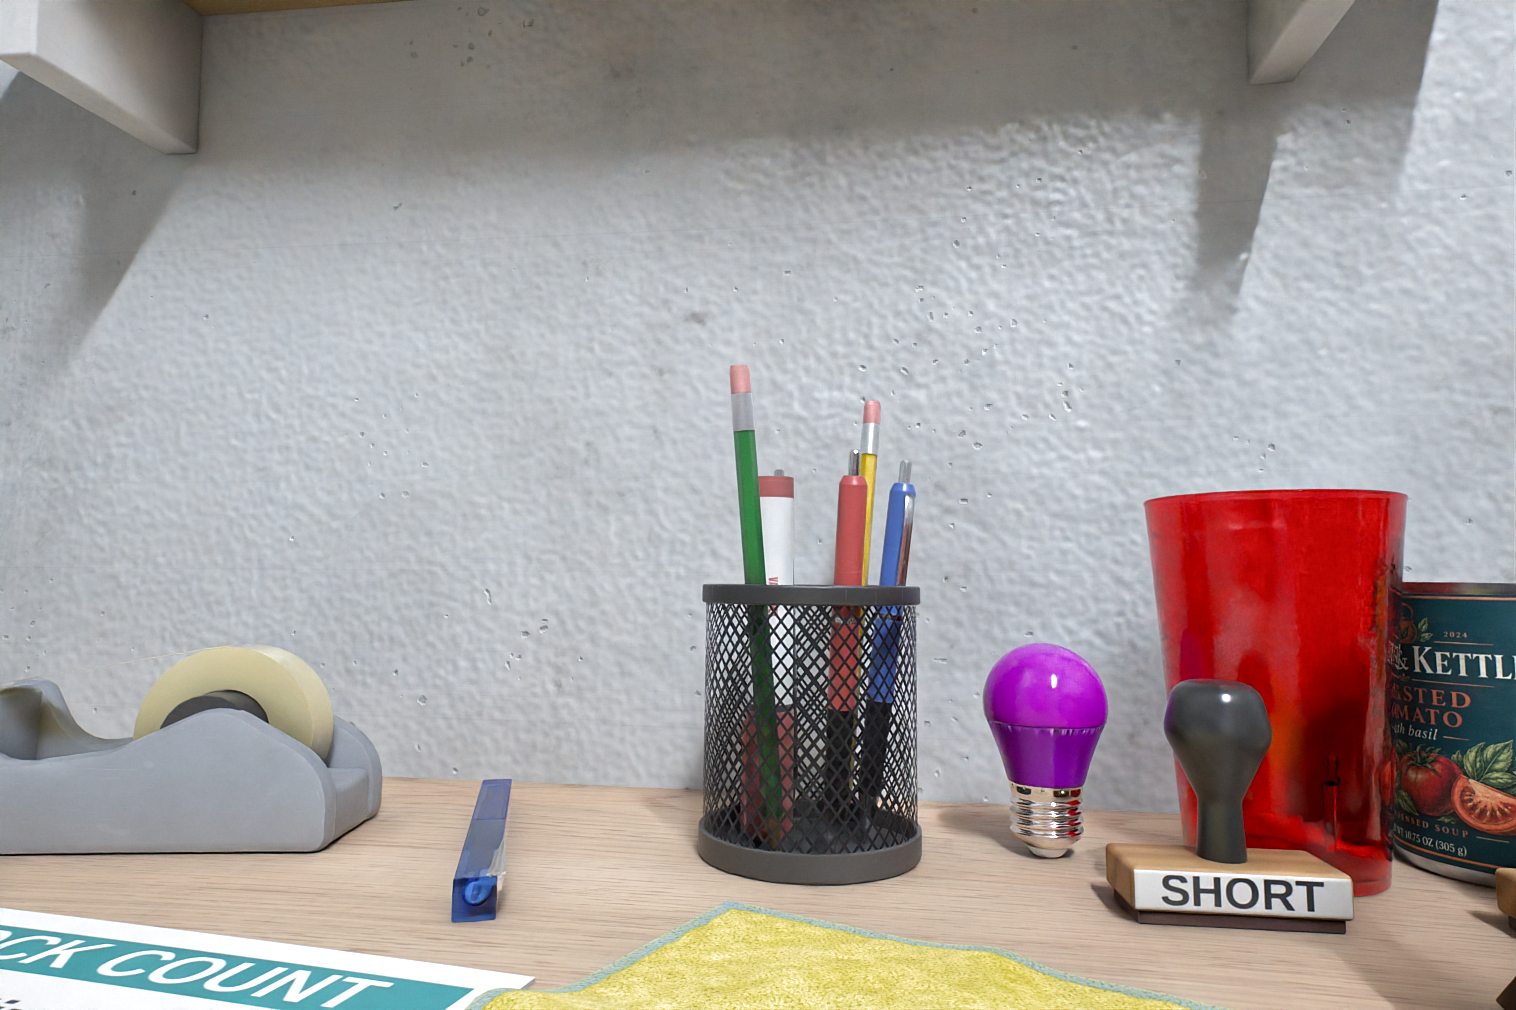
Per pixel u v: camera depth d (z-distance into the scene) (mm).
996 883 325
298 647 507
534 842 369
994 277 467
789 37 494
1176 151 458
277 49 540
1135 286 456
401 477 506
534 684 485
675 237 494
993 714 358
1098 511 450
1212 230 453
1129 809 437
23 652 532
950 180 474
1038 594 451
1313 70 452
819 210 483
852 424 471
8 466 544
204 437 526
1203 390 447
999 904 304
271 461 519
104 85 481
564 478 492
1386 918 300
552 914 290
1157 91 462
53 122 558
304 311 524
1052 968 255
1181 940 277
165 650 519
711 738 347
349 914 290
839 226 481
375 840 371
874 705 330
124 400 536
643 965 247
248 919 286
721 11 501
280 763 354
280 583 512
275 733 358
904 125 480
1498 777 332
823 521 469
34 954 258
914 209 476
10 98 564
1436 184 439
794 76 491
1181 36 463
